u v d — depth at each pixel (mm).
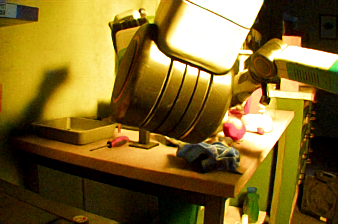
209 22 256
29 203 586
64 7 1016
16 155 893
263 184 1772
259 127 1020
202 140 301
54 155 786
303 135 1910
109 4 1230
